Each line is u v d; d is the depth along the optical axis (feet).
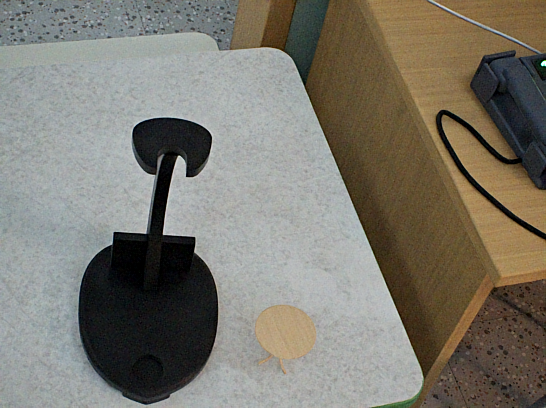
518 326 7.291
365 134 5.699
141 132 3.607
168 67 5.163
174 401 4.083
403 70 5.057
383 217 5.611
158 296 4.274
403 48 5.152
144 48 6.470
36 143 4.733
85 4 8.469
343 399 4.218
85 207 4.567
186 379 4.077
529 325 7.312
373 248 5.788
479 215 4.583
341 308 4.482
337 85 5.985
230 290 4.438
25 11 8.302
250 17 6.345
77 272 4.360
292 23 6.216
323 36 6.092
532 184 4.751
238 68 5.244
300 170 4.910
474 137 4.867
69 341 4.160
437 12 5.362
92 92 4.977
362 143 5.753
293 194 4.815
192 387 4.133
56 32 8.223
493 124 4.941
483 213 4.594
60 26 8.270
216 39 8.489
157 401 4.063
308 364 4.288
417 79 5.036
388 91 5.360
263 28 6.153
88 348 4.082
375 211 5.701
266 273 4.523
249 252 4.575
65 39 8.194
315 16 6.224
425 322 5.286
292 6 6.070
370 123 5.619
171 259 4.293
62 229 4.476
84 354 4.137
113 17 8.435
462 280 4.861
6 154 4.666
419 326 5.358
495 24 5.385
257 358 4.263
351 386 4.261
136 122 4.912
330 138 6.186
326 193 4.853
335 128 6.093
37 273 4.323
